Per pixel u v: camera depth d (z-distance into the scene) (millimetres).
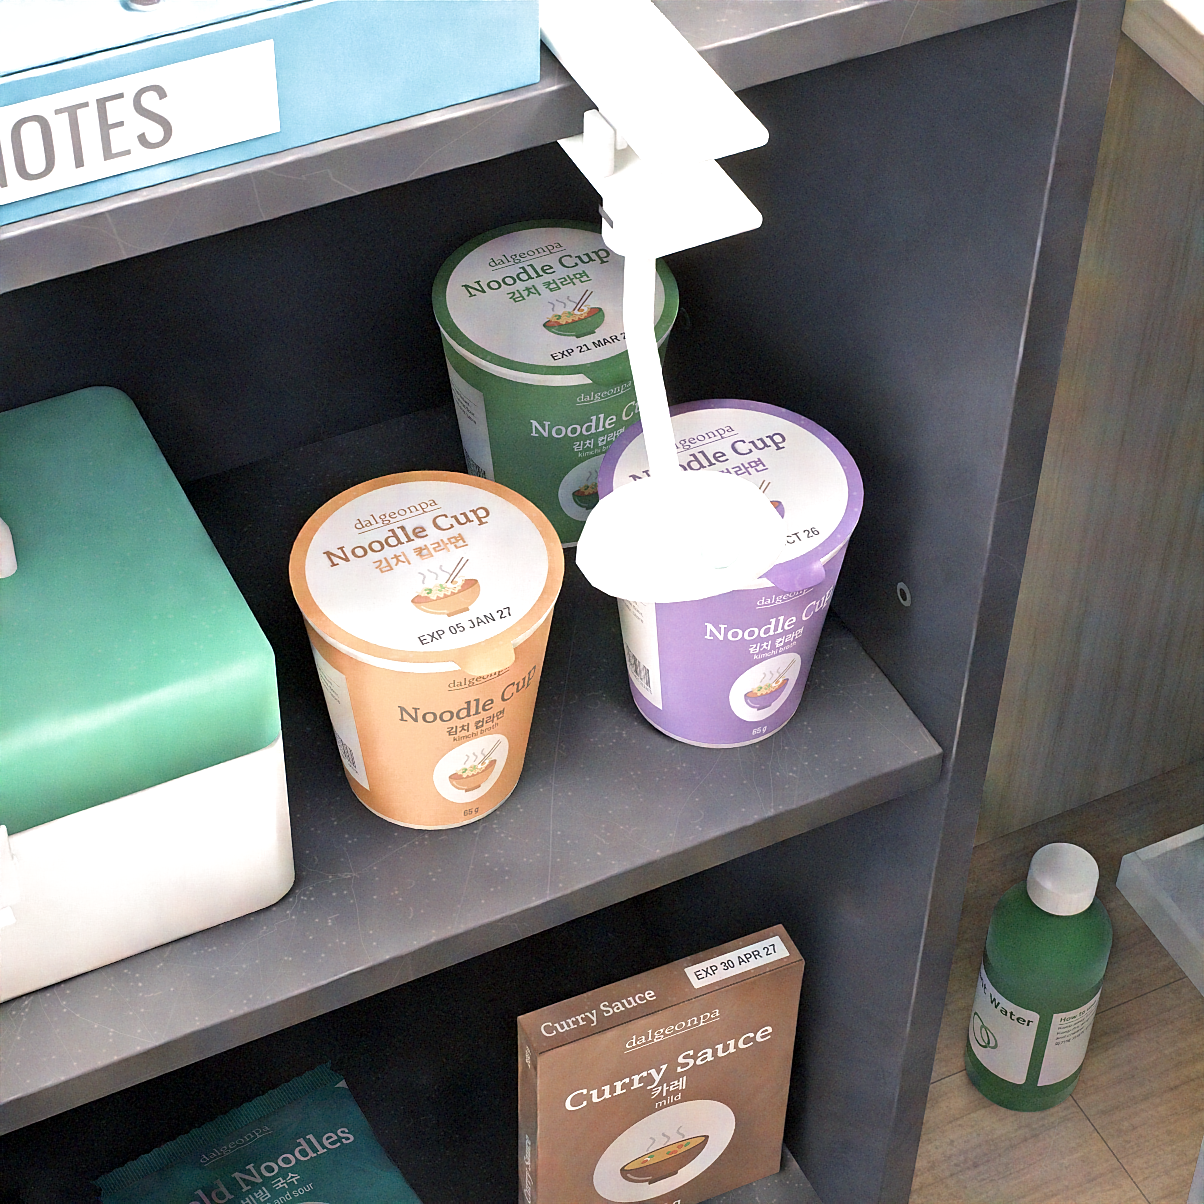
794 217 1029
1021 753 1552
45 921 934
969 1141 1454
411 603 949
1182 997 1523
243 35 690
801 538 975
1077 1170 1443
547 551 968
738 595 969
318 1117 1307
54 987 961
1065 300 898
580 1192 1279
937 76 899
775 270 1058
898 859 1124
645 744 1047
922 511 1007
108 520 946
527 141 750
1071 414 1366
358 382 1157
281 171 718
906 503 1017
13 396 1078
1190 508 1468
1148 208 1289
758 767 1040
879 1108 1229
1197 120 1263
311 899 991
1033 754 1559
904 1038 1177
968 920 1558
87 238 704
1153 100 1240
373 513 980
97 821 912
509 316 1059
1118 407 1380
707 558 790
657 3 772
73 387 1089
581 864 1005
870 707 1062
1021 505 961
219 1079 1379
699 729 1036
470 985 1423
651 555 794
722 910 1338
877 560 1055
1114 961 1540
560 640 1084
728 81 769
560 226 1099
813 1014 1268
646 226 733
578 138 760
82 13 687
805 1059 1296
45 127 681
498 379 1046
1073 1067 1447
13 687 890
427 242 1123
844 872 1181
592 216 1155
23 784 884
